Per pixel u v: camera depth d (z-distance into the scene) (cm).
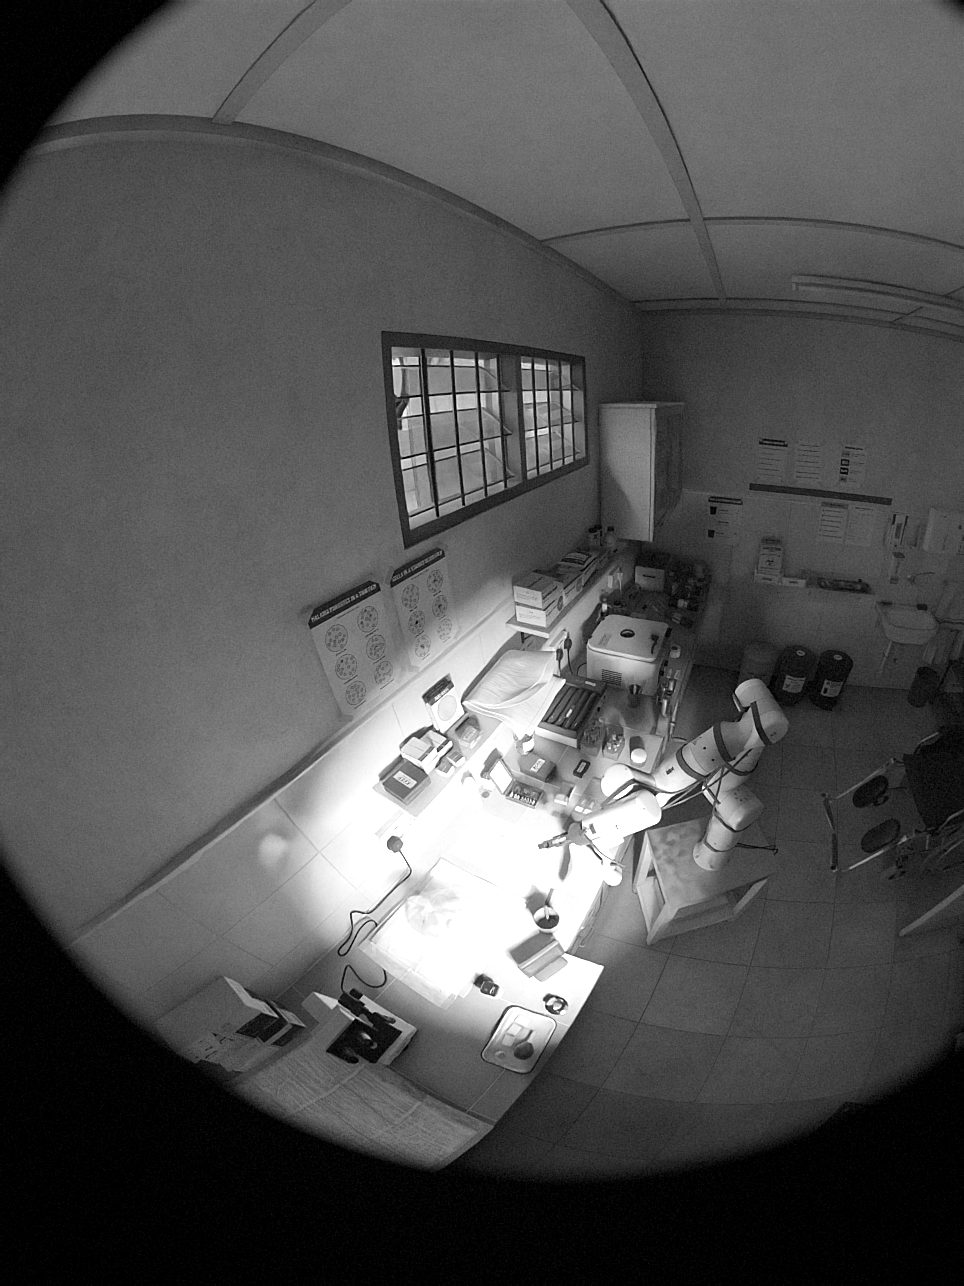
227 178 34.5
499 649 139.0
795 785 192.1
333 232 60.1
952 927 53.7
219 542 52.5
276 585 63.9
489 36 27.6
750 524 274.2
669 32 26.0
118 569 34.7
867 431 217.4
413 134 52.7
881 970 56.9
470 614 123.5
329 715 75.1
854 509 234.5
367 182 62.4
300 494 67.6
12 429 13.8
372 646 86.7
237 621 55.9
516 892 89.0
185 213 30.9
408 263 80.9
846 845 139.6
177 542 44.9
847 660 243.5
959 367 168.5
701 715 268.1
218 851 41.3
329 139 45.7
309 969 47.6
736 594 294.1
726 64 31.4
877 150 40.8
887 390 202.1
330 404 70.9
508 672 125.7
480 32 26.3
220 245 39.9
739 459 265.3
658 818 79.4
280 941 44.9
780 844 155.2
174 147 21.1
